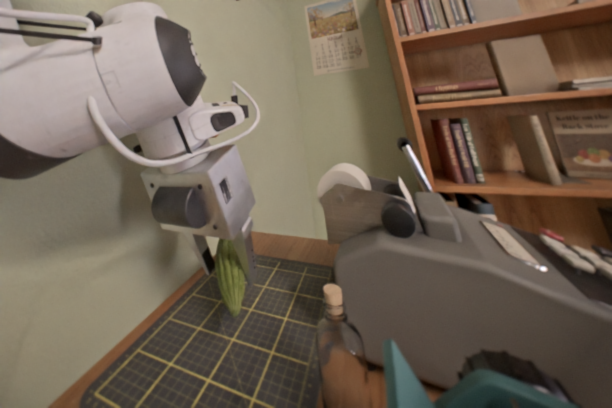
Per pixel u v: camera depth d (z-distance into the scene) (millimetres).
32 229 265
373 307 243
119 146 178
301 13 1541
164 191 291
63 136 170
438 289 222
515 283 201
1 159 159
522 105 1005
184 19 574
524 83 862
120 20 216
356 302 251
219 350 274
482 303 208
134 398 231
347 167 352
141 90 177
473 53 1106
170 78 182
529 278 202
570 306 185
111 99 172
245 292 365
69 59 170
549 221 913
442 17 1000
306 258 448
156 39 182
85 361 288
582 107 932
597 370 175
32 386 245
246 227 289
